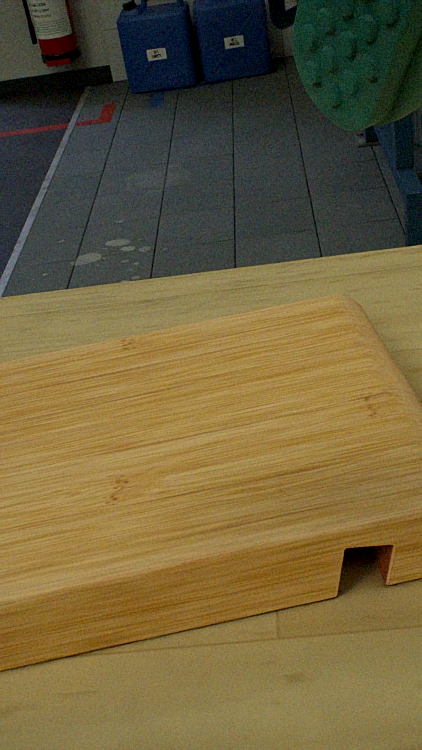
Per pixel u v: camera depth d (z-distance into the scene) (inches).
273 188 99.40
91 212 101.39
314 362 7.79
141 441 7.22
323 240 87.12
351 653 6.03
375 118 4.37
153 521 6.42
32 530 6.53
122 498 6.68
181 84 135.54
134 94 137.22
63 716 5.96
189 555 6.09
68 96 141.61
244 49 133.11
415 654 5.95
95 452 7.19
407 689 5.74
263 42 132.73
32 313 10.70
